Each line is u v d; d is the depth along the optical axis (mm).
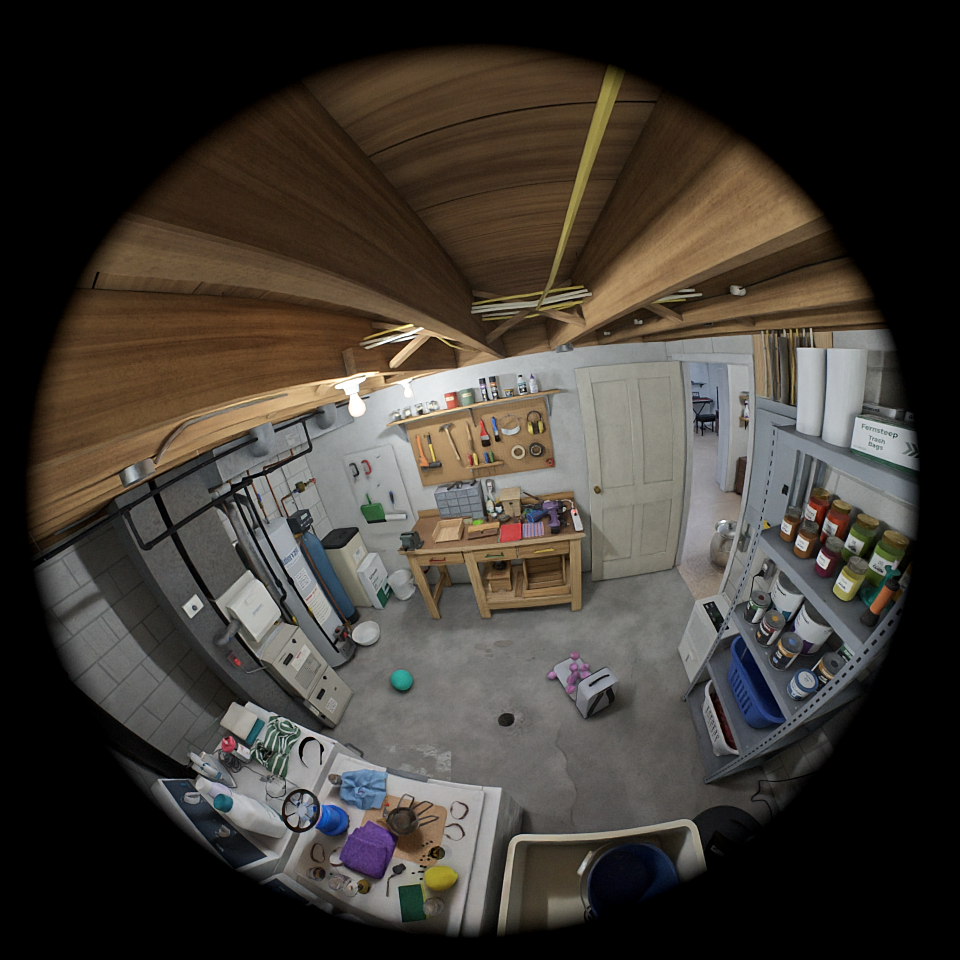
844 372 294
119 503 669
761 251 117
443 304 454
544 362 2159
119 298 151
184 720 893
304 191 106
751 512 1088
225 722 739
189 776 651
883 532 307
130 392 203
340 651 2217
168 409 275
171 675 958
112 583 762
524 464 2507
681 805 642
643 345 1930
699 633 1316
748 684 671
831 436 384
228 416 722
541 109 131
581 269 682
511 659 2092
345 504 3037
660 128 114
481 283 865
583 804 871
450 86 99
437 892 274
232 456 1297
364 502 2949
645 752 1040
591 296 691
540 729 1450
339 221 151
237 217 67
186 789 385
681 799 672
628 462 2175
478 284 871
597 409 2070
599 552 2542
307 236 121
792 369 648
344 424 2473
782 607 683
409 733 1566
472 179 274
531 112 137
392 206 253
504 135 177
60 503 284
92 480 273
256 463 1483
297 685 1440
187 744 819
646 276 344
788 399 710
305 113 77
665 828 332
